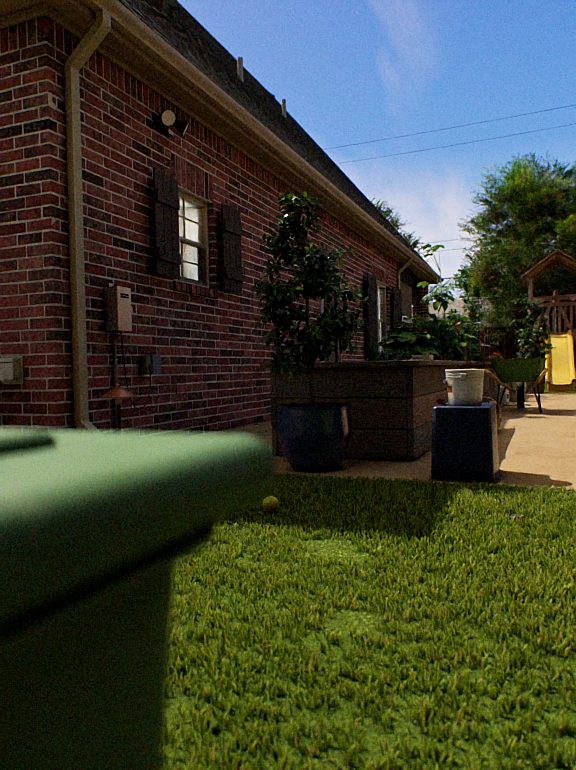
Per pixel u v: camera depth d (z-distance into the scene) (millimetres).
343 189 9690
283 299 3298
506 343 20678
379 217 13047
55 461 207
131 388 4530
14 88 3892
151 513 186
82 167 4068
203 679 1123
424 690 1070
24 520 145
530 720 962
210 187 5639
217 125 5659
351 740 899
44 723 178
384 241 10841
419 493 2642
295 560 1795
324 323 3413
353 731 954
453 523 2149
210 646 1208
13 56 3883
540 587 1504
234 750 910
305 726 969
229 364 5955
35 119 3835
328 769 864
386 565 1692
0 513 142
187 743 921
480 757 868
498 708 988
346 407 3370
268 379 6797
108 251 4306
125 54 4358
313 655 1209
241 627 1312
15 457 219
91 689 197
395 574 1671
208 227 5719
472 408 2975
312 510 2404
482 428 2957
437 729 954
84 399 3981
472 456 2974
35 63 3820
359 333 10182
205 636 1262
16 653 167
